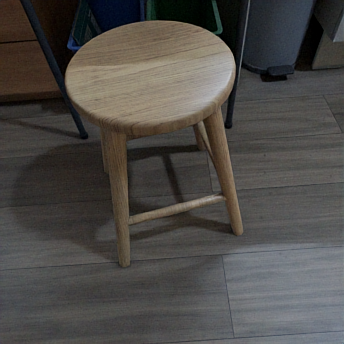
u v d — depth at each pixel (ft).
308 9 3.290
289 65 3.747
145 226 2.723
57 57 3.412
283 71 3.685
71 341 2.212
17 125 3.583
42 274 2.516
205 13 3.689
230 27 3.714
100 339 2.210
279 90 3.701
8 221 2.828
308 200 2.790
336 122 3.342
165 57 1.729
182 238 2.637
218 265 2.482
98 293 2.402
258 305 2.288
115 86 1.596
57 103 3.778
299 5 3.194
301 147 3.161
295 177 2.946
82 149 3.306
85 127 3.503
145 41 1.834
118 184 1.853
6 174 3.158
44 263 2.570
